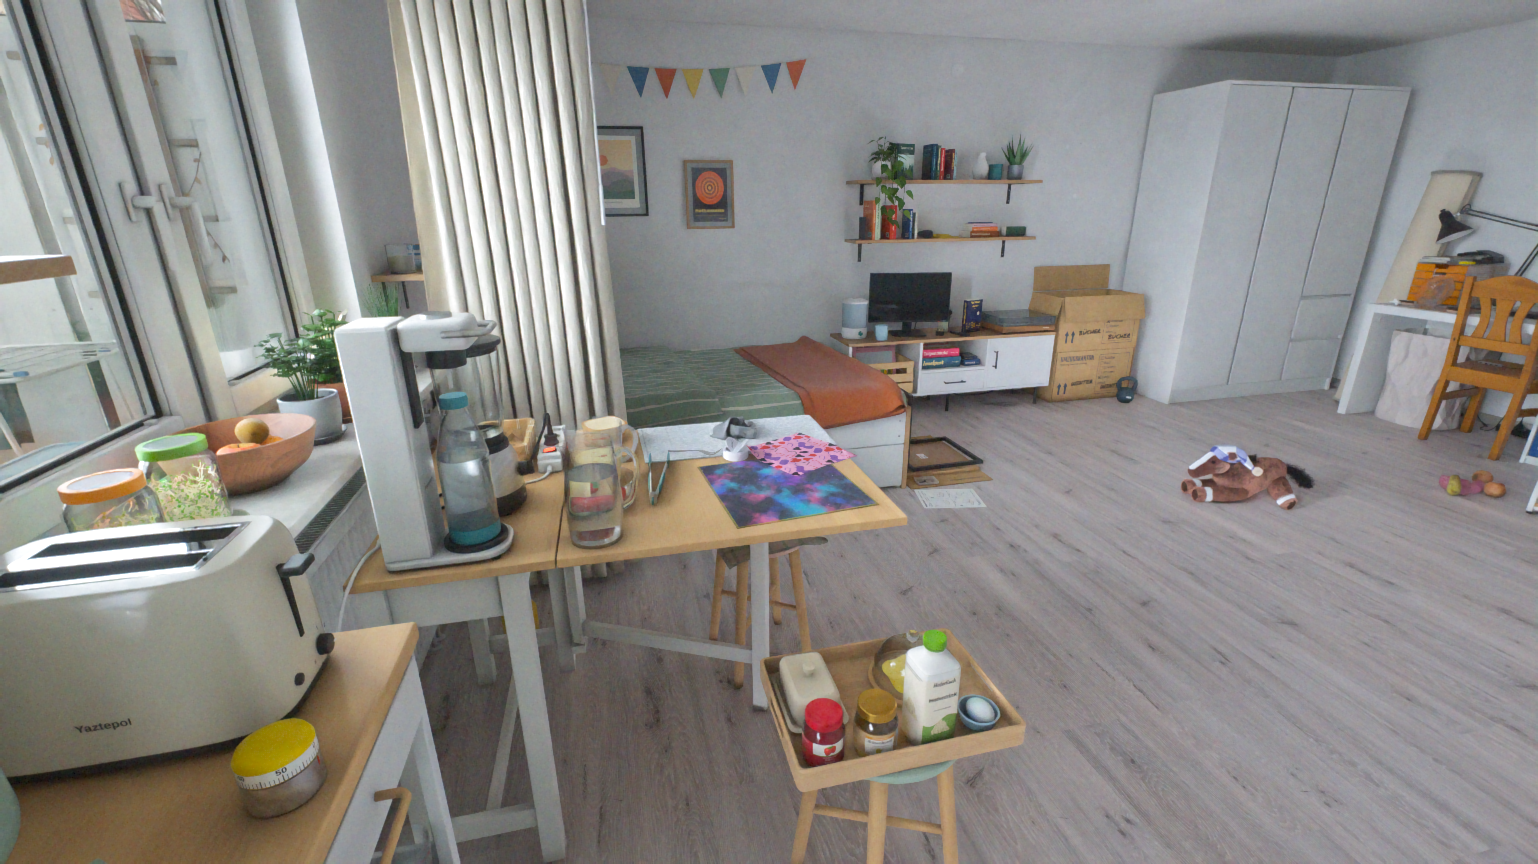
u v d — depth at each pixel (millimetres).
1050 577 2489
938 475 3413
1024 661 2035
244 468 1104
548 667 2027
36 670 579
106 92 1142
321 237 1861
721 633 2181
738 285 4241
